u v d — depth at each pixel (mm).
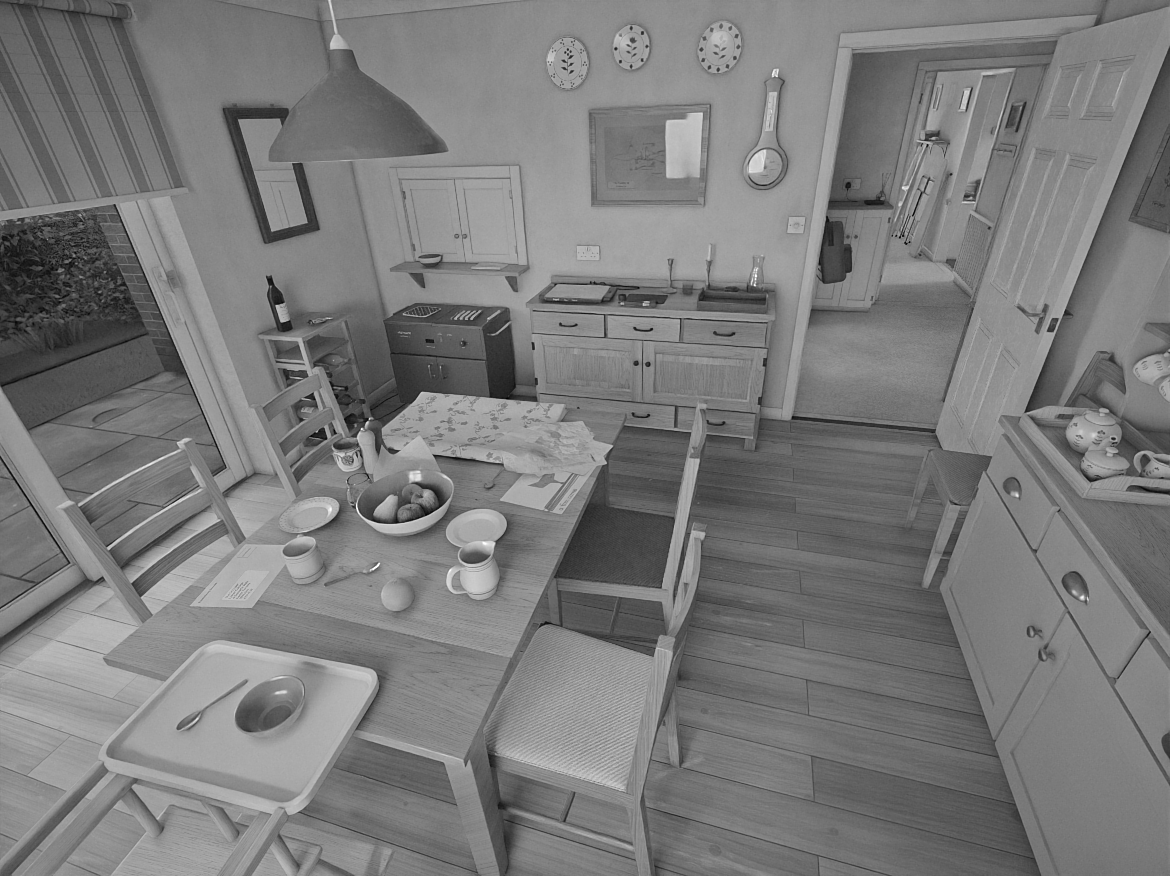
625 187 3213
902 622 2178
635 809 1277
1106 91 2009
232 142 2791
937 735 1784
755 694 1933
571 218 3395
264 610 1354
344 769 1759
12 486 3274
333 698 1123
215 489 1803
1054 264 2231
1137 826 1105
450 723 1082
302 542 1454
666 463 3231
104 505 1535
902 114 4871
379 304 4037
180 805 1683
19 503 3118
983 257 5310
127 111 2285
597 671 1513
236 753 1031
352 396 3860
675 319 3043
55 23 2033
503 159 3338
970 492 2143
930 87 7946
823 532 2656
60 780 1762
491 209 3516
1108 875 1166
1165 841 1036
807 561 2490
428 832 1594
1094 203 1990
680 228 3250
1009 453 1765
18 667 2146
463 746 1041
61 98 2068
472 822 1342
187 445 1716
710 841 1548
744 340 2994
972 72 6455
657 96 2960
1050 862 1345
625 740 1343
